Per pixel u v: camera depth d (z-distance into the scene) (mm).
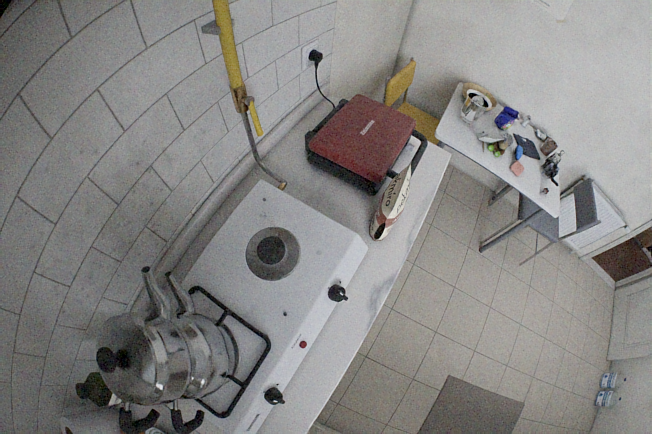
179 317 326
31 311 156
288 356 468
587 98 866
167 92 326
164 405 414
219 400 397
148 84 277
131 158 325
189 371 249
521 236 1804
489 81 1226
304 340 497
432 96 1555
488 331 1467
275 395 424
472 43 1081
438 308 1504
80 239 268
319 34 615
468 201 1864
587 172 1214
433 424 1186
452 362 1368
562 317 1550
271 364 448
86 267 296
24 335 128
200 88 391
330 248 562
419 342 1406
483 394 1278
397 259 649
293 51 573
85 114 193
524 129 1233
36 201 154
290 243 553
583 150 1129
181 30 264
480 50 1091
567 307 1591
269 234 555
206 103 431
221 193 624
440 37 1155
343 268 560
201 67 361
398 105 1775
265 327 477
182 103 373
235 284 503
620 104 711
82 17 90
